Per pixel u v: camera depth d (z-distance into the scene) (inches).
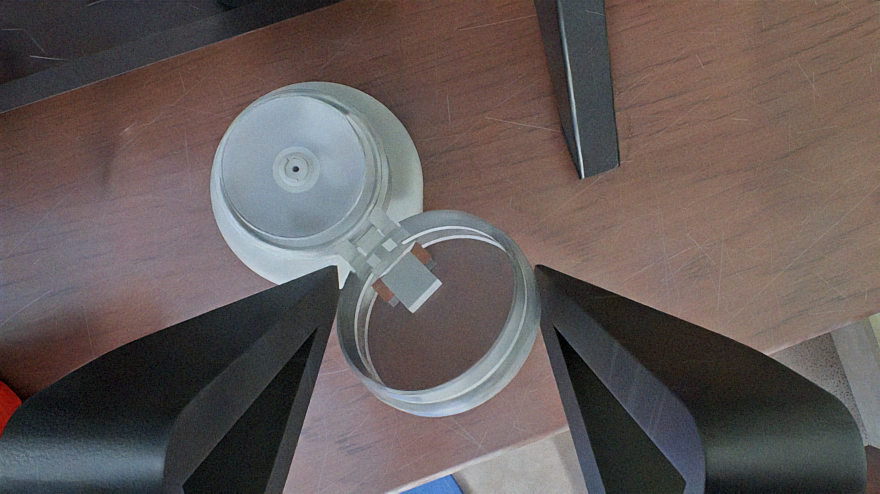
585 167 9.61
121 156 9.53
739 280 9.89
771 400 2.93
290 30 9.73
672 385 3.12
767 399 2.94
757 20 10.08
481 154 9.79
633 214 9.86
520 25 9.90
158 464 2.70
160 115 9.58
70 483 2.71
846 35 10.14
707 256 9.88
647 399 3.33
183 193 9.55
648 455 4.29
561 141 9.85
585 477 4.50
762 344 9.87
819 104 10.07
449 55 9.83
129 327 9.43
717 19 10.05
